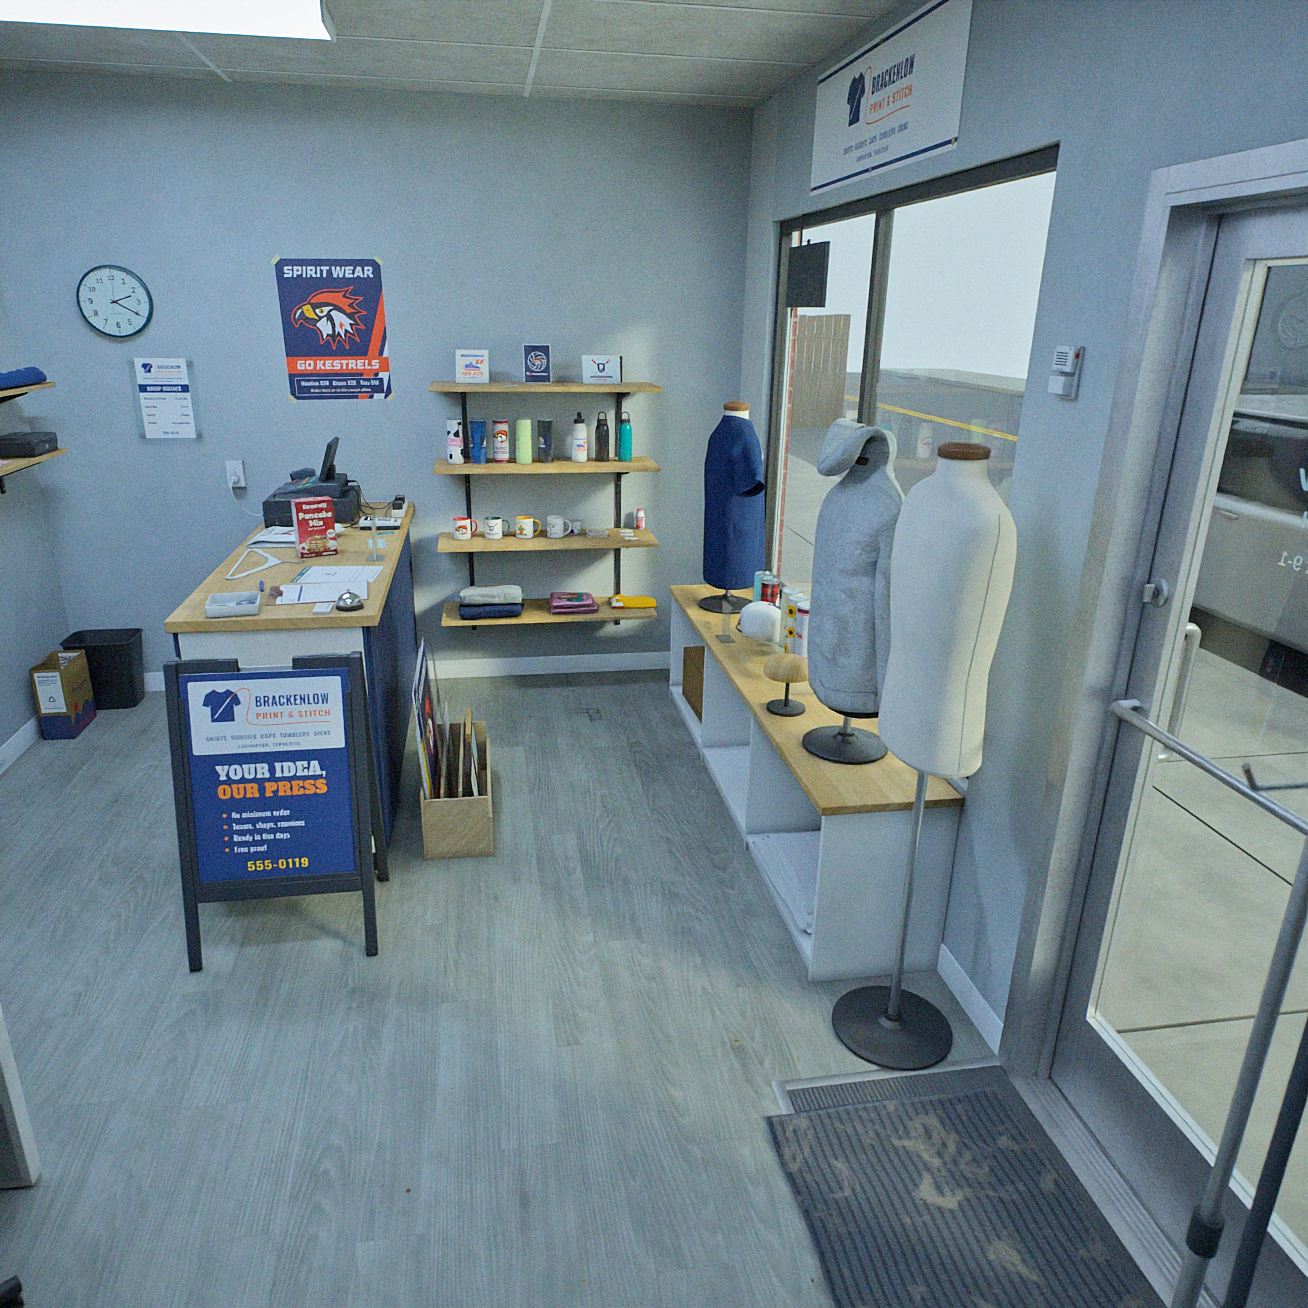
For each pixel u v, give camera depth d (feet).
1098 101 6.439
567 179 14.151
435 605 15.972
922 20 8.854
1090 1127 7.467
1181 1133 6.458
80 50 11.533
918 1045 8.244
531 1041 8.316
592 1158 7.182
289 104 13.272
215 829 8.976
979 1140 7.361
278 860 9.107
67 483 14.427
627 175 14.265
